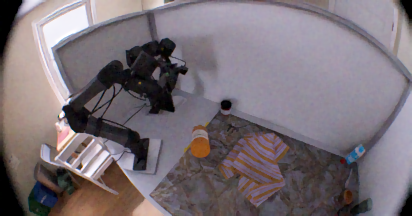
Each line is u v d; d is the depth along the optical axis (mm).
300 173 445
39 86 431
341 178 347
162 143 619
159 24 698
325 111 461
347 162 400
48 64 516
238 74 646
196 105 850
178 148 599
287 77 504
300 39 373
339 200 260
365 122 305
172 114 788
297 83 489
